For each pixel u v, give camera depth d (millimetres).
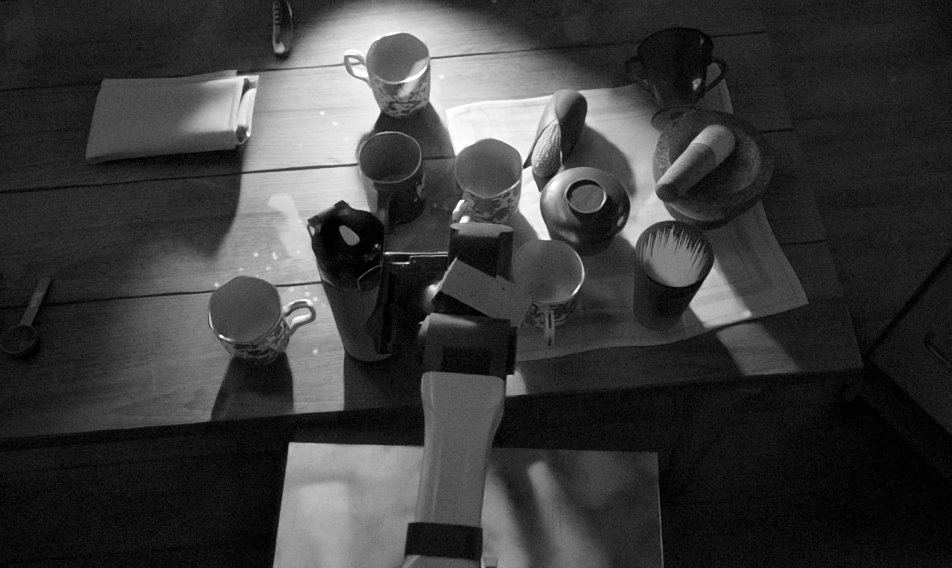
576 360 1200
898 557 1858
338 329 1149
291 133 1373
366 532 1132
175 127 1315
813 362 1192
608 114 1376
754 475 1939
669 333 1213
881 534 1879
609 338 1211
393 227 1273
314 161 1349
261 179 1337
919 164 2284
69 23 1480
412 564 686
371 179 1213
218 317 1167
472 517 706
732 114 1258
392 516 1141
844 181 2266
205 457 1979
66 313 1245
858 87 2395
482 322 792
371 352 1160
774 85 1397
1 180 1345
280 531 1135
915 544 1869
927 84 2396
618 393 1195
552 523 1133
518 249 1275
